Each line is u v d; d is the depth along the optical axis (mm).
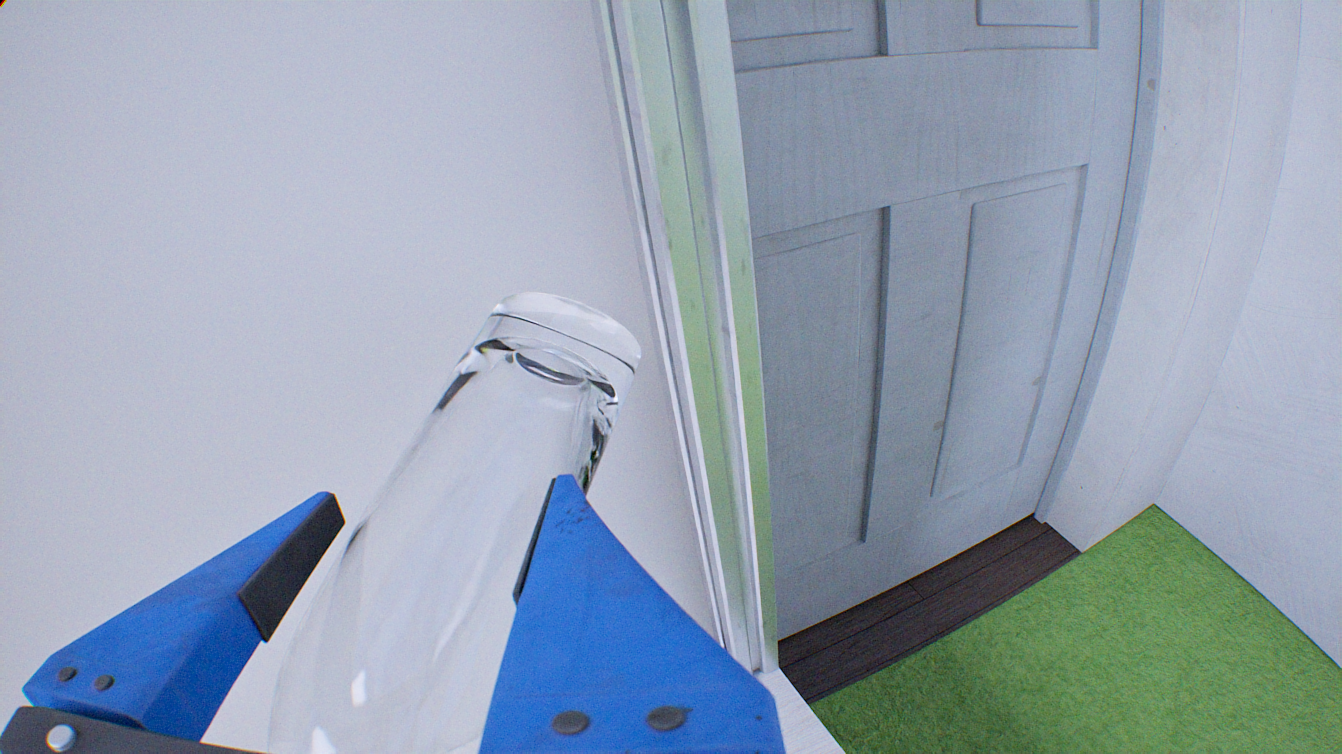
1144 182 826
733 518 324
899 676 1123
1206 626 1068
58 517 199
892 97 620
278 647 293
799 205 657
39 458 183
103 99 135
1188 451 1208
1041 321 964
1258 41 591
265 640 118
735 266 237
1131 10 662
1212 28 596
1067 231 877
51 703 75
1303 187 762
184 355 197
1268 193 807
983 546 1329
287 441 234
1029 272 883
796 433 869
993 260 836
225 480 231
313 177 185
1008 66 649
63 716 64
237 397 215
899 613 1229
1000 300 890
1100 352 1045
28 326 159
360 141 185
